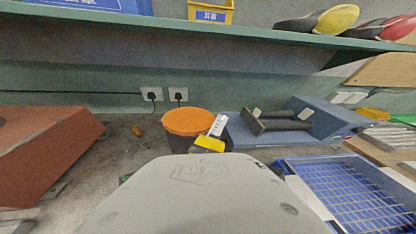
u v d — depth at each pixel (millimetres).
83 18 217
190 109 373
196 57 452
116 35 376
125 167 359
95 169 347
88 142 398
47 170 282
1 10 200
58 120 311
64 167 320
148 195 52
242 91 601
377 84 632
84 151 382
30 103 536
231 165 84
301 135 493
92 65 438
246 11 362
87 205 271
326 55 496
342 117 406
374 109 787
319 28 303
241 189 54
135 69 464
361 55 418
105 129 479
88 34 368
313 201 240
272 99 666
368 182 351
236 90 593
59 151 309
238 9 356
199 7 243
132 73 475
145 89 504
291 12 374
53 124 298
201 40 410
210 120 325
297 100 557
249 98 643
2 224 212
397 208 278
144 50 417
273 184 59
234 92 601
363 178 361
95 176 329
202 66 481
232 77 533
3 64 408
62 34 362
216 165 86
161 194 52
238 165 84
